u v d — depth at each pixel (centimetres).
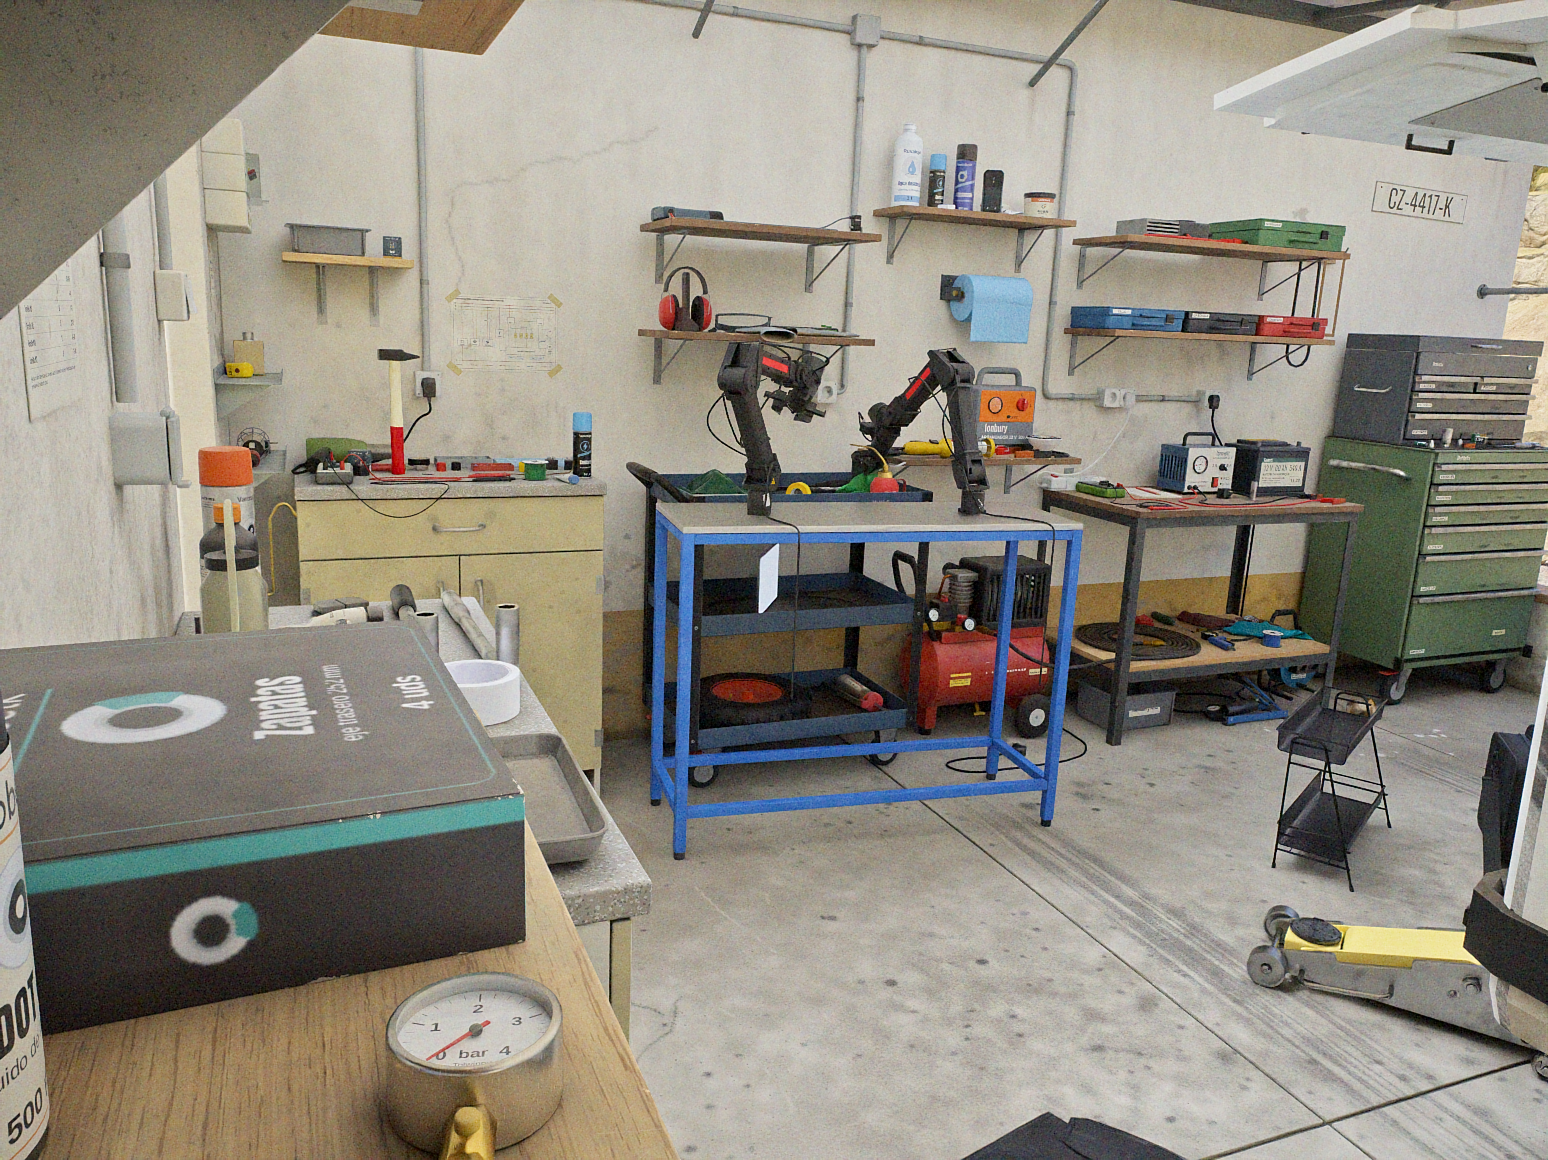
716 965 234.1
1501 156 247.2
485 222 309.0
